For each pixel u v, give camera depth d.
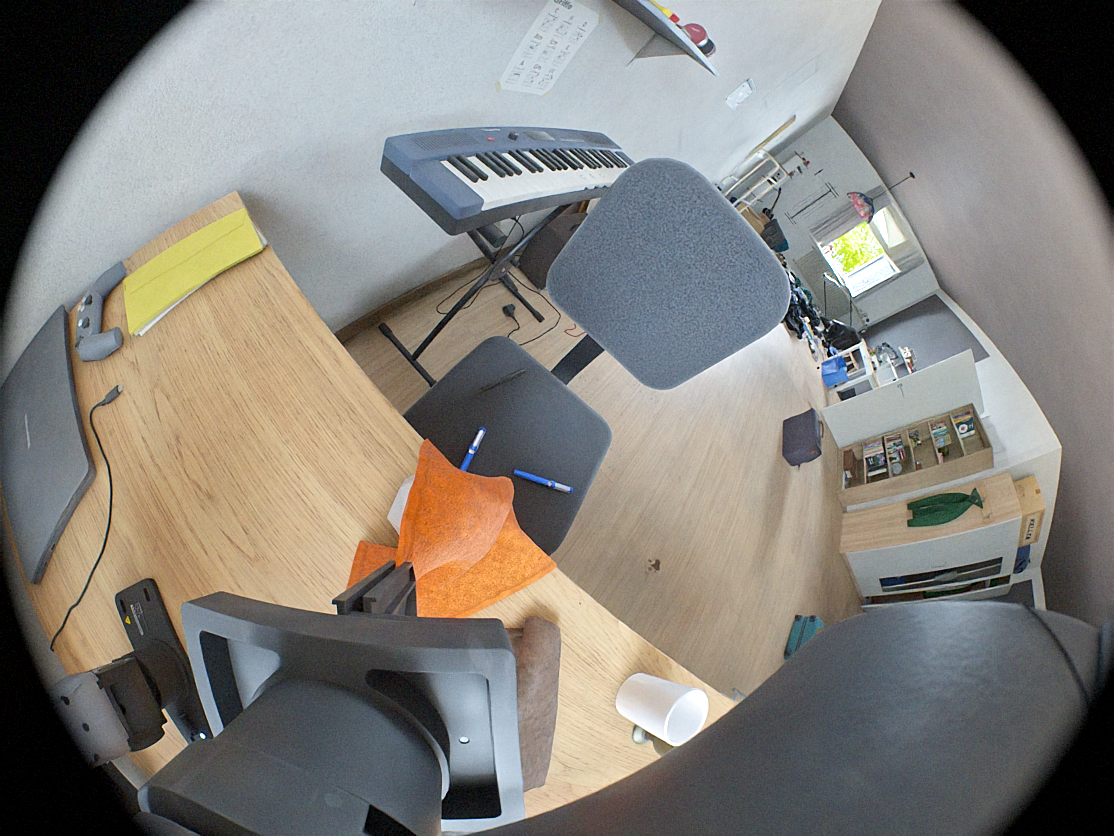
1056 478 0.845
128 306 0.137
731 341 0.564
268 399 0.261
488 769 0.069
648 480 1.504
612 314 0.630
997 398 1.691
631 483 1.446
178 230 0.190
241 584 0.200
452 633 0.074
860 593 2.814
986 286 1.530
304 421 0.280
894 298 4.205
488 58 0.385
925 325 3.366
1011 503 1.168
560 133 0.648
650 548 1.399
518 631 0.330
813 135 3.225
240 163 0.230
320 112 0.273
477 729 0.072
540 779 0.238
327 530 0.267
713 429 1.902
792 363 3.186
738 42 0.601
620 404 1.550
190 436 0.199
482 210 0.463
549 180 0.557
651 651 0.414
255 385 0.255
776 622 1.777
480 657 0.067
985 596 1.461
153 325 0.174
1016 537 1.087
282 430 0.264
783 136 2.734
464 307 1.264
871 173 3.038
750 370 2.453
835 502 2.891
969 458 1.662
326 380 0.303
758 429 2.233
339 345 0.319
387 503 0.308
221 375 0.231
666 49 0.518
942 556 1.783
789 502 2.230
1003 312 1.365
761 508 1.974
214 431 0.218
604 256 0.545
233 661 0.052
